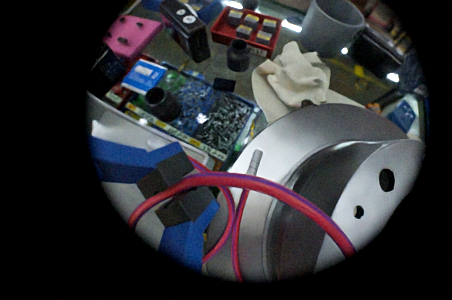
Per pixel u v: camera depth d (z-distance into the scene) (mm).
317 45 214
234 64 186
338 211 72
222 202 120
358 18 199
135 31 194
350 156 102
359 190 77
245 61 185
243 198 117
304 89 185
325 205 79
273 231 107
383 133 168
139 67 178
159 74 177
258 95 183
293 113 162
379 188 79
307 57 192
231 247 105
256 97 180
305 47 231
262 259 108
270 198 127
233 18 217
